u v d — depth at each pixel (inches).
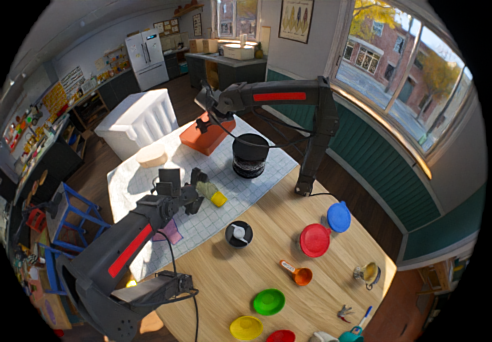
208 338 8.54
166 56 112.57
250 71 67.79
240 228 11.62
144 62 97.94
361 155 53.37
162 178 12.27
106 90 88.35
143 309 4.27
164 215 9.94
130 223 6.57
